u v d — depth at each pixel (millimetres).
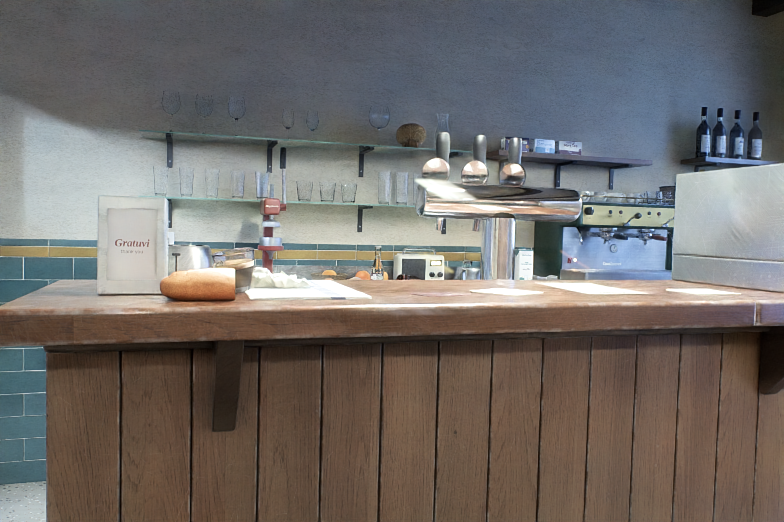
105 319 779
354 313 872
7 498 2731
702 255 1428
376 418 1113
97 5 2875
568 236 3306
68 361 964
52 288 990
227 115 3066
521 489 1206
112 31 2898
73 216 2892
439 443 1151
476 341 1162
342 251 3270
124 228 923
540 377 1205
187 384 1016
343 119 3233
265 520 1065
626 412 1267
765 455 1379
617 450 1265
